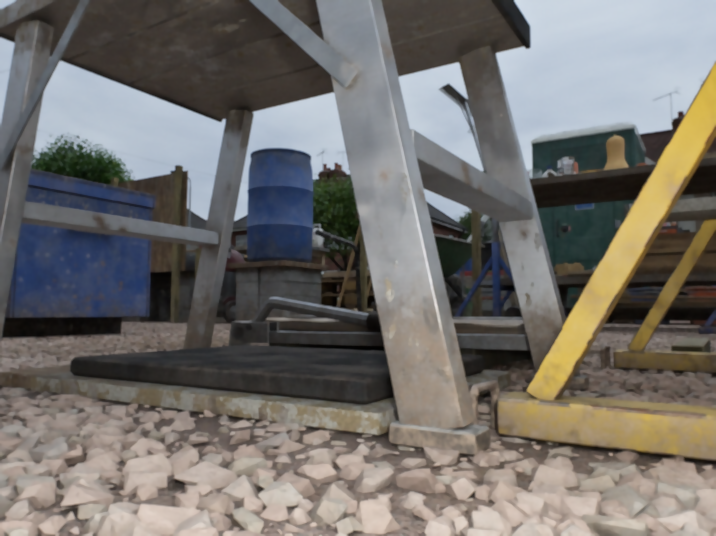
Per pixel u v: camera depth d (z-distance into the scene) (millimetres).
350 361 643
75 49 815
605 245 6409
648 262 2778
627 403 410
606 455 390
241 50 817
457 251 4068
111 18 728
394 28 752
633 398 621
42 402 597
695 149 387
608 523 257
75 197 2085
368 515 274
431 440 394
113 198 2212
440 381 397
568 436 409
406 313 415
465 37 776
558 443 424
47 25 730
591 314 415
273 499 299
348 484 339
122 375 637
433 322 403
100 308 2153
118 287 2222
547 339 730
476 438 379
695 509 296
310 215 4138
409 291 415
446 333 403
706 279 2614
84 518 282
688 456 370
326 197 19270
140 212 2322
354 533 266
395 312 420
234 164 1047
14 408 556
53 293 2001
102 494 301
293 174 4021
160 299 4707
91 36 776
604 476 329
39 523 272
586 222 6541
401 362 414
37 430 472
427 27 749
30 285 1935
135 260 2293
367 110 446
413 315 412
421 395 404
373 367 575
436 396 398
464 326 942
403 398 412
